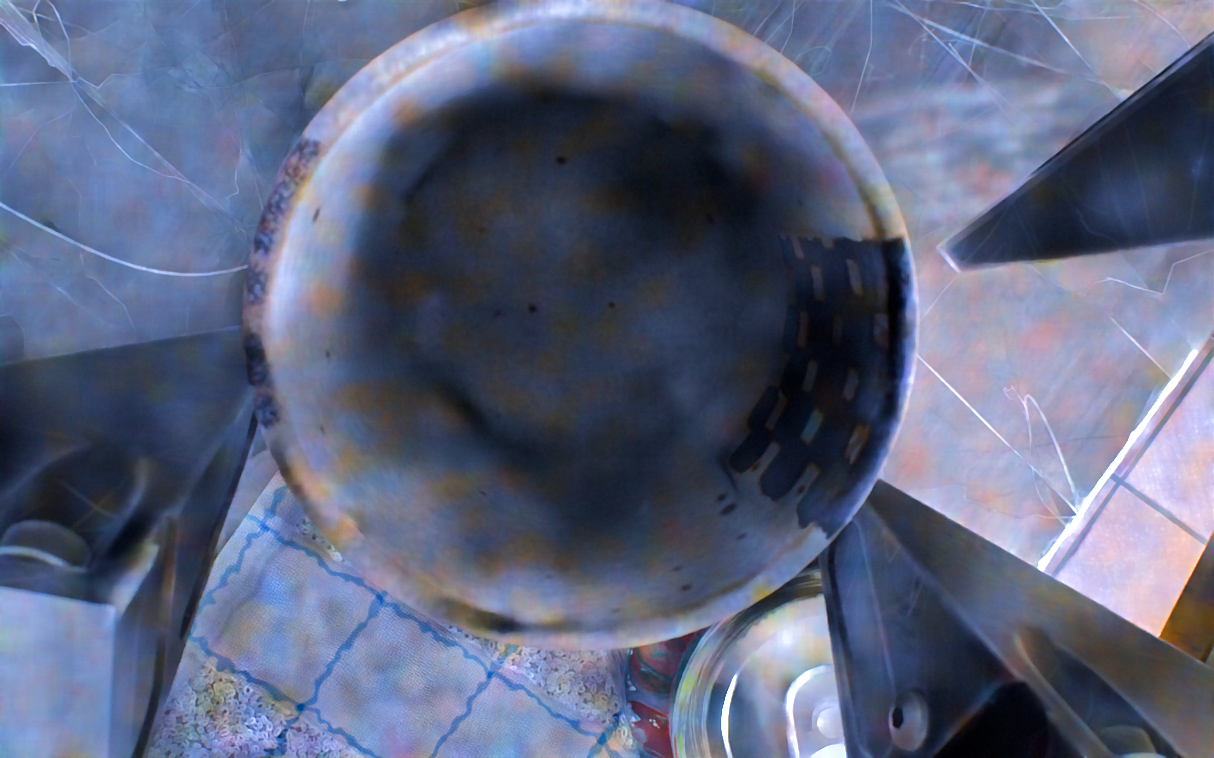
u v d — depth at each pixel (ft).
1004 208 0.380
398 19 0.849
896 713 0.337
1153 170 0.354
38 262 0.836
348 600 0.861
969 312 0.908
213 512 0.315
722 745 0.567
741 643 0.564
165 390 0.318
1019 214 0.379
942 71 0.893
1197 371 4.006
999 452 0.919
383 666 0.867
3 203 0.830
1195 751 0.280
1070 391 0.921
